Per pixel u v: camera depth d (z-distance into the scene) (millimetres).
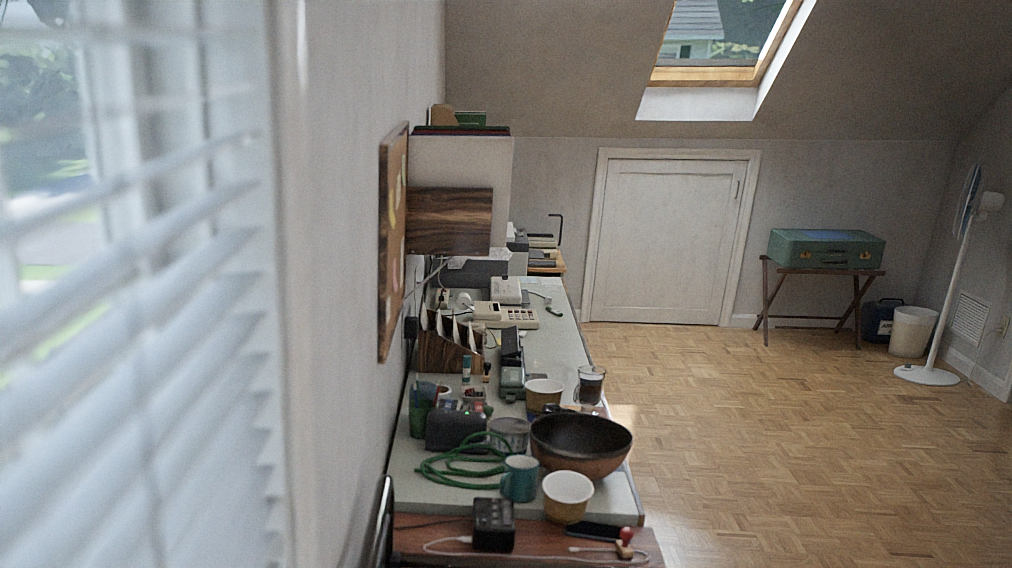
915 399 4847
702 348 5651
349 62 1363
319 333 1220
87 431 541
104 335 573
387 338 2128
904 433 4432
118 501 548
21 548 510
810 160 5574
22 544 515
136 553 578
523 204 5902
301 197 942
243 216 900
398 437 2521
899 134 5410
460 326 3180
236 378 880
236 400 821
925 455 4198
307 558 1131
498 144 2442
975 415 4640
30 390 485
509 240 4269
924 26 4567
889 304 5711
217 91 701
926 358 5465
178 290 665
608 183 5782
